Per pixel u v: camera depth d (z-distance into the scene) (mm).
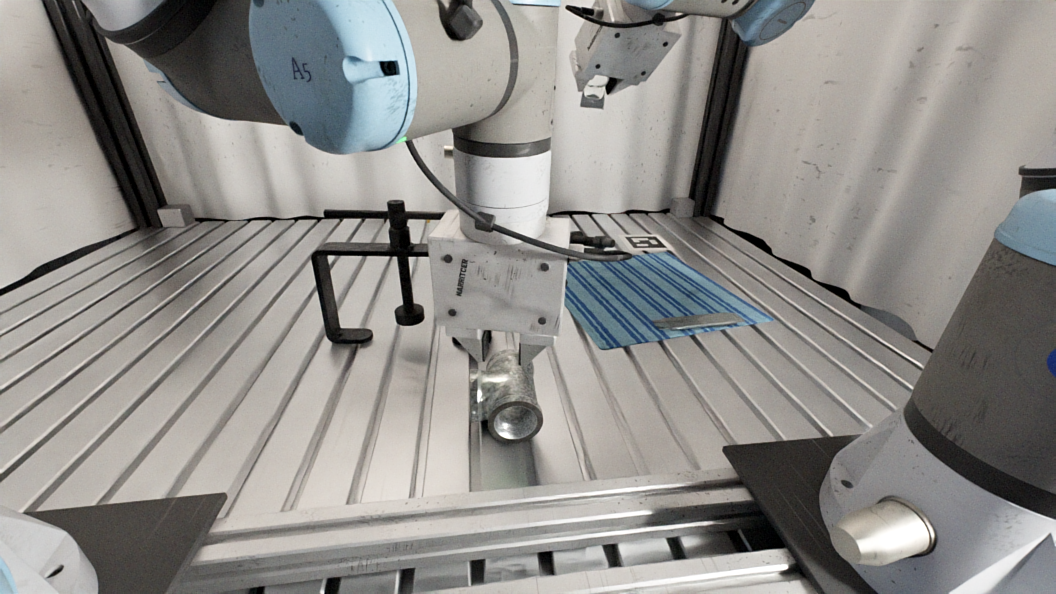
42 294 603
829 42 678
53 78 709
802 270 2592
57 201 717
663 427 399
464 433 388
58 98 715
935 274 540
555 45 243
